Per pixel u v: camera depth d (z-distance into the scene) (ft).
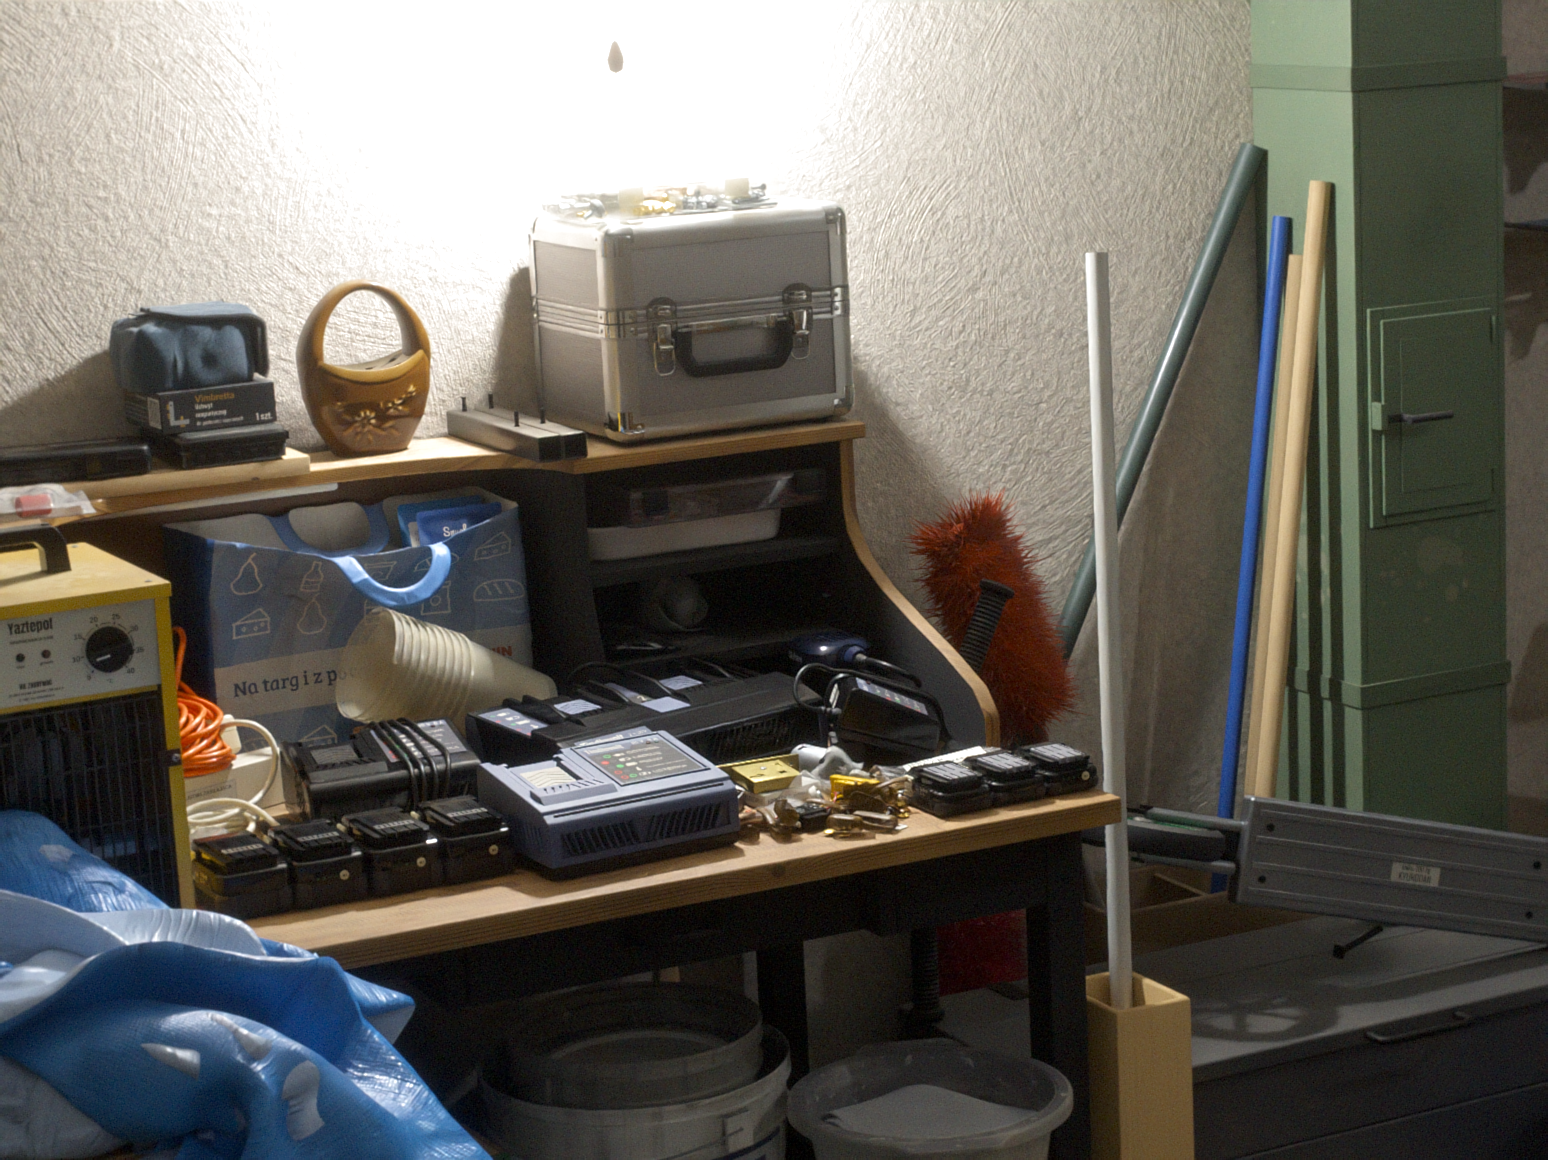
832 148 13.723
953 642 13.988
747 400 12.764
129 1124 8.765
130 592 10.143
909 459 14.109
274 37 12.602
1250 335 14.785
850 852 11.163
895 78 13.803
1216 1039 12.933
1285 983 13.550
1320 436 14.475
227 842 10.823
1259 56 14.507
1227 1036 12.960
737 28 13.450
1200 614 14.895
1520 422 15.534
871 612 12.889
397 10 12.802
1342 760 14.645
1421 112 14.129
